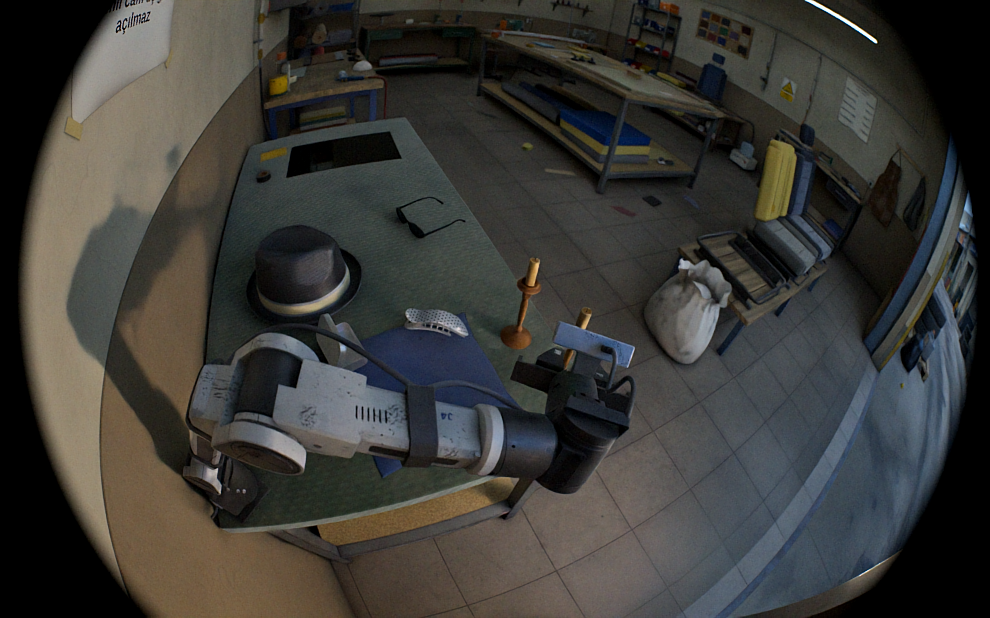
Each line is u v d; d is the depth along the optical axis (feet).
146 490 0.719
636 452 4.632
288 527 1.410
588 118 9.918
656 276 7.383
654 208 9.458
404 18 15.660
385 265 2.758
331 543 2.833
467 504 3.428
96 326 0.700
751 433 4.878
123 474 0.597
